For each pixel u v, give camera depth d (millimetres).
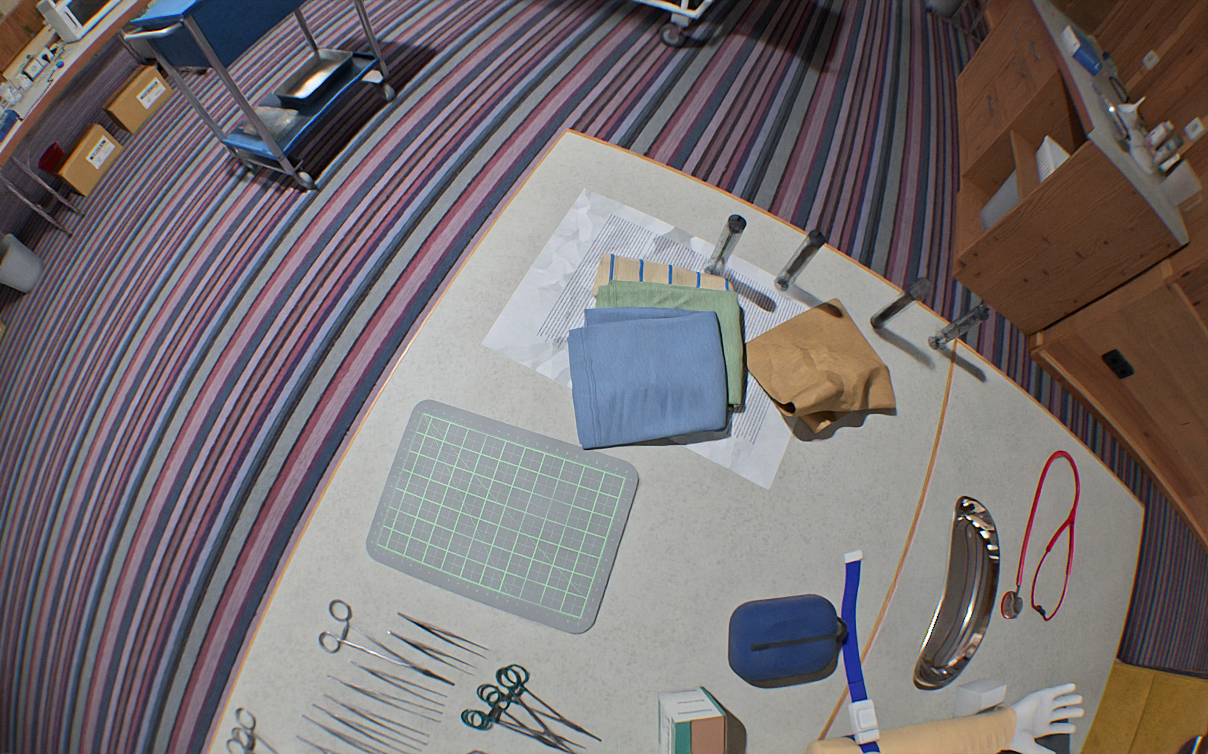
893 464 574
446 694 514
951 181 1611
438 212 1539
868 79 1775
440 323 630
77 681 1102
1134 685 450
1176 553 1119
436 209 1543
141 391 1403
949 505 557
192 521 1284
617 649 527
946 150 1665
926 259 1495
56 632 1148
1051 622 497
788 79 1738
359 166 1611
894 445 581
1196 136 429
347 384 1390
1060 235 973
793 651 465
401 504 569
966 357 613
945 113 1746
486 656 526
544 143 1612
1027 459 569
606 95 1682
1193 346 690
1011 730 384
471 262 653
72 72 1102
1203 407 761
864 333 622
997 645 498
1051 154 1049
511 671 522
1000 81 1199
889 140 1657
